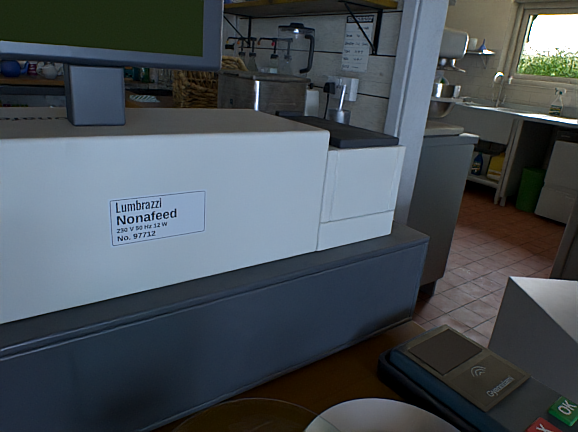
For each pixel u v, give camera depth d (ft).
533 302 2.086
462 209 12.893
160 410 0.911
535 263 9.489
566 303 2.083
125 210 0.788
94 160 0.728
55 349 0.729
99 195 0.752
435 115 6.516
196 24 0.821
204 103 6.122
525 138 12.999
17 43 0.668
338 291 1.135
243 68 6.711
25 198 0.684
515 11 14.595
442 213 6.971
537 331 2.035
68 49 0.712
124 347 0.808
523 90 14.460
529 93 14.312
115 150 0.743
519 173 13.522
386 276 1.245
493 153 14.859
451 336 1.198
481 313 7.255
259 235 0.997
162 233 0.848
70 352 0.747
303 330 1.103
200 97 6.068
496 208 13.322
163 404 0.910
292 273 1.012
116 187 0.765
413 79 4.890
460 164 6.809
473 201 13.843
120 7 0.735
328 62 5.941
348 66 5.622
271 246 1.031
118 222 0.788
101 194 0.754
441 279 8.341
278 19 6.772
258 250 1.011
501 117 13.210
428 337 1.188
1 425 0.716
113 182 0.759
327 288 1.104
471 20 15.648
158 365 0.869
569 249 6.813
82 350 0.759
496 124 13.371
